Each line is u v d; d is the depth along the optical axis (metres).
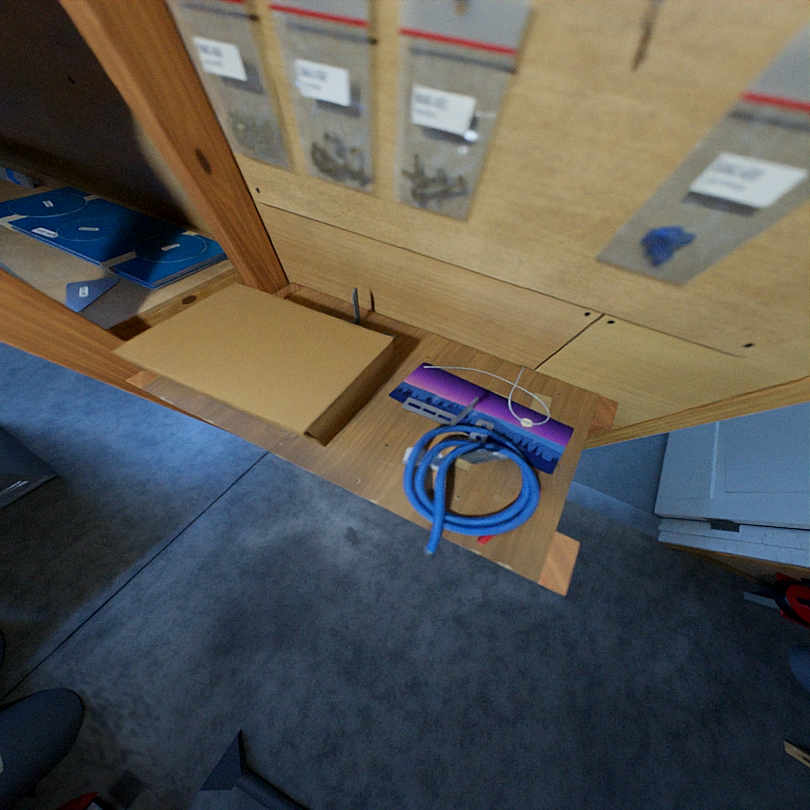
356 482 0.368
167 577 0.965
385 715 0.829
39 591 0.916
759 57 0.157
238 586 0.968
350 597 0.979
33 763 0.655
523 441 0.422
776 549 0.840
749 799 0.800
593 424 0.459
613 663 0.941
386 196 0.325
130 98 0.286
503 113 0.222
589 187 0.239
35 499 1.061
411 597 0.994
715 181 0.191
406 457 0.391
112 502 1.078
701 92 0.175
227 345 0.339
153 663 0.847
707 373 0.363
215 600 0.942
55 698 0.764
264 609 0.940
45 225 0.500
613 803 0.775
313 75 0.236
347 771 0.765
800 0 0.140
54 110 0.446
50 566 0.954
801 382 0.313
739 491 0.996
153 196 0.538
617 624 1.003
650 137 0.200
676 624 1.018
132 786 0.721
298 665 0.872
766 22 0.148
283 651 0.887
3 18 0.343
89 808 0.618
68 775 0.722
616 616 1.016
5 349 1.419
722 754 0.845
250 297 0.390
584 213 0.257
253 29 0.242
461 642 0.937
